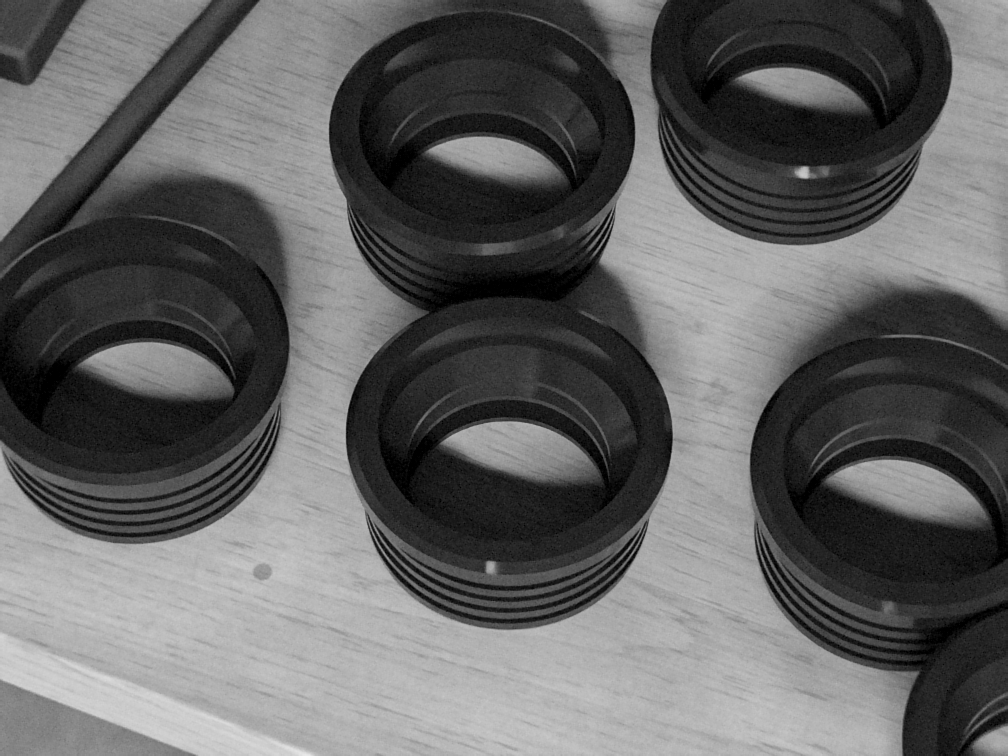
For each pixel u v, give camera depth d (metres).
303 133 1.202
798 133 1.205
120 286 1.121
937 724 1.002
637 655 1.078
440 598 1.072
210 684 1.070
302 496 1.112
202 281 1.117
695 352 1.148
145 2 1.237
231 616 1.085
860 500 1.114
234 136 1.201
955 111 1.212
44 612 1.085
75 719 1.251
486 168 1.194
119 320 1.133
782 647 1.081
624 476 1.078
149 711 1.081
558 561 1.035
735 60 1.221
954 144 1.203
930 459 1.120
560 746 1.059
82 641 1.079
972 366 1.078
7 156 1.194
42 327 1.110
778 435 1.062
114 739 1.246
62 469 1.052
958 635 1.020
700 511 1.111
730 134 1.133
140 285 1.121
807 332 1.154
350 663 1.075
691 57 1.180
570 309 1.089
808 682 1.073
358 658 1.076
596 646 1.080
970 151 1.201
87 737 1.246
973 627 1.022
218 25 1.213
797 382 1.074
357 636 1.081
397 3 1.238
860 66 1.201
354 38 1.228
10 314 1.092
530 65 1.172
